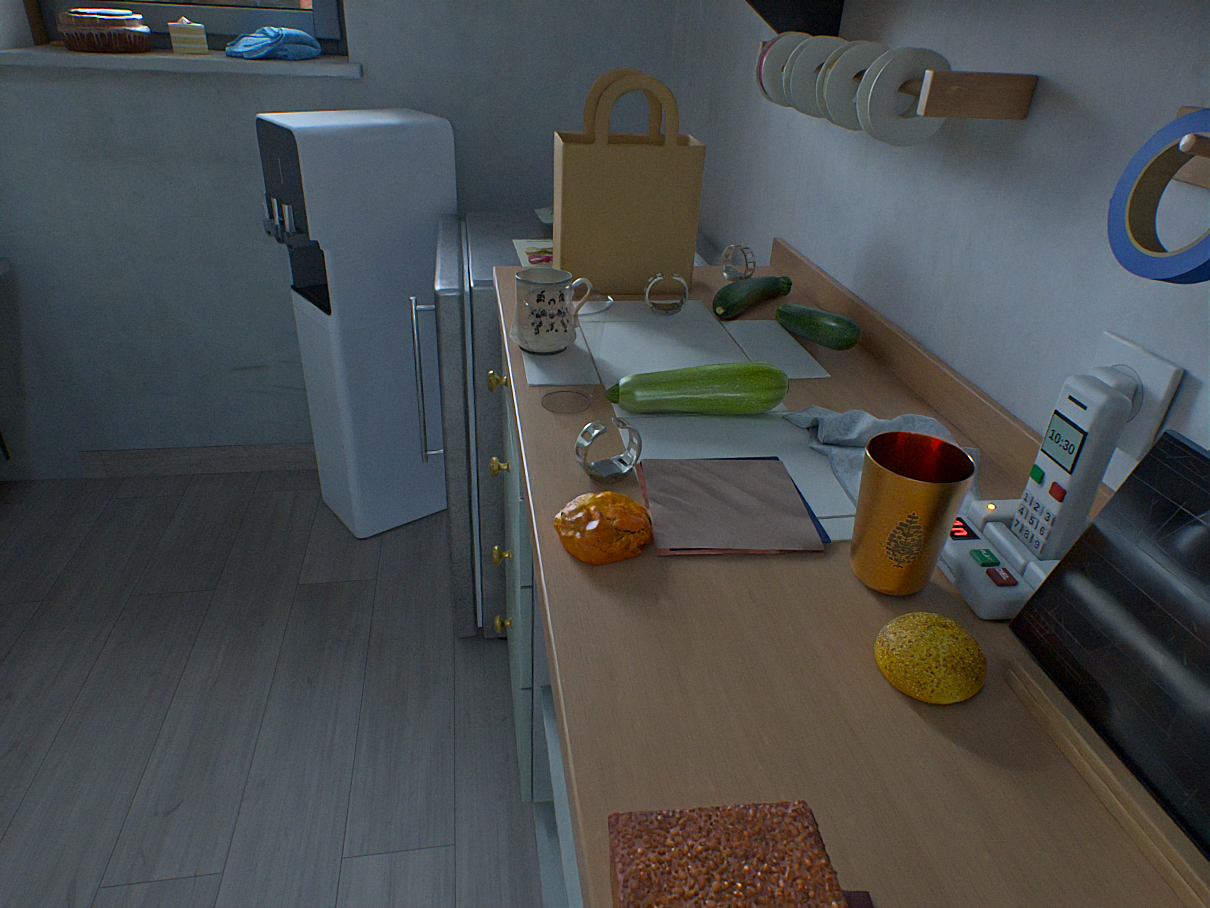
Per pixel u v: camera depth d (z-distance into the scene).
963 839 0.449
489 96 2.033
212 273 2.132
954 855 0.440
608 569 0.645
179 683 1.689
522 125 2.079
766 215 1.466
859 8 1.100
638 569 0.647
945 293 0.931
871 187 1.088
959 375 0.899
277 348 2.261
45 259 2.047
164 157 1.978
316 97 1.969
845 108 0.930
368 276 1.851
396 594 1.969
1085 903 0.420
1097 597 0.524
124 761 1.516
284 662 1.755
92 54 1.820
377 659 1.776
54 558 2.026
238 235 2.096
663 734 0.503
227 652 1.773
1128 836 0.456
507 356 1.014
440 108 2.027
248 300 2.182
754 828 0.388
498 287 1.244
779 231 1.409
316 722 1.617
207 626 1.841
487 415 1.524
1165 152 0.562
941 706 0.534
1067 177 0.737
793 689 0.541
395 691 1.698
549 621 0.589
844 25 1.144
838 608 0.617
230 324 2.206
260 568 2.030
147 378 2.241
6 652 1.742
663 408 0.869
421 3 1.909
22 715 1.598
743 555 0.670
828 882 0.364
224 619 1.863
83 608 1.873
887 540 0.598
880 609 0.618
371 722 1.624
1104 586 0.521
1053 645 0.543
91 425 2.280
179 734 1.576
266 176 1.840
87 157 1.950
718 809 0.396
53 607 1.871
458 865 1.368
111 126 1.927
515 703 1.446
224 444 2.376
